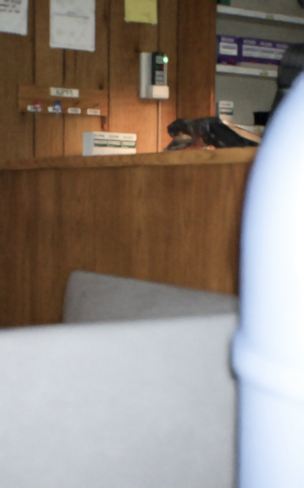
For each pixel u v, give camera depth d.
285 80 2.744
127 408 1.070
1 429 0.986
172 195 2.024
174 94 3.645
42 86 3.312
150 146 3.597
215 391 1.136
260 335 0.742
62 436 1.025
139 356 1.080
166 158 2.022
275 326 0.716
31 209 2.590
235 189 1.844
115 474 1.062
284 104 0.777
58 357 1.025
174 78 3.640
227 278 1.873
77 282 1.734
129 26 3.515
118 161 2.186
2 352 0.991
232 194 1.852
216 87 3.742
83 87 3.423
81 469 1.038
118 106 3.509
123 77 3.514
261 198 0.746
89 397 1.043
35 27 3.304
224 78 3.761
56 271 2.477
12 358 0.996
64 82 3.379
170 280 2.039
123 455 1.067
